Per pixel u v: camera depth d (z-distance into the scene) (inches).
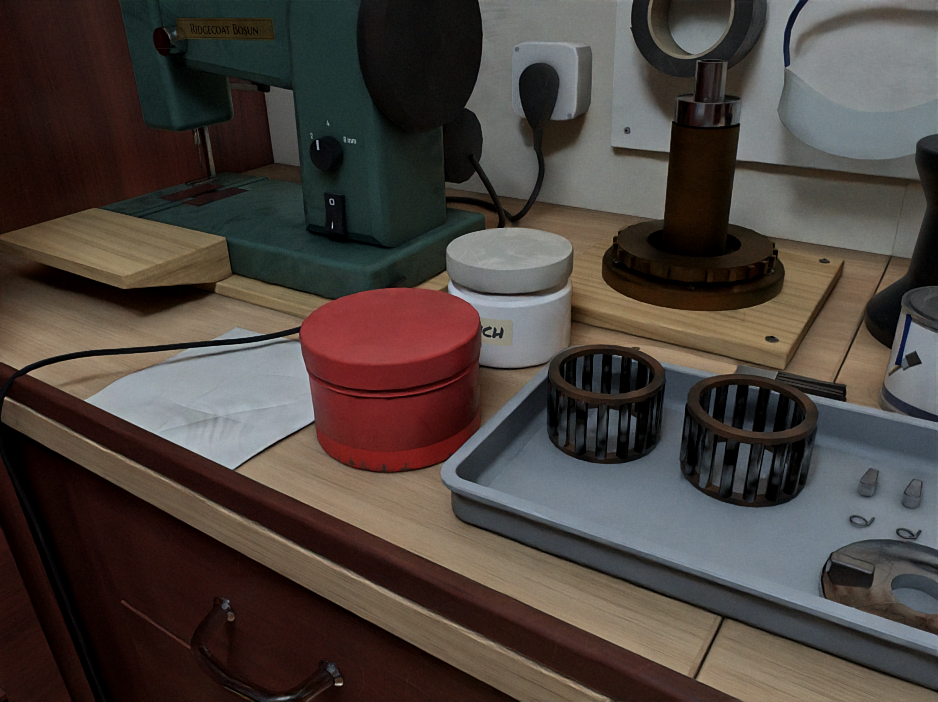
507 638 12.83
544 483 16.92
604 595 14.08
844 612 11.98
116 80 37.17
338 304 19.17
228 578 19.82
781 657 12.67
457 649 13.77
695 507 16.02
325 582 15.43
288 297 26.13
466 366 17.39
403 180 25.51
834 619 11.99
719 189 24.18
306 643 18.83
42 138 34.83
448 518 16.18
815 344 22.90
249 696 17.91
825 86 27.94
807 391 19.73
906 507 15.78
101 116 36.96
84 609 27.87
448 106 24.76
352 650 17.68
